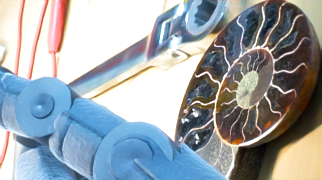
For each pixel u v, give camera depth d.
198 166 0.195
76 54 0.577
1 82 0.225
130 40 0.507
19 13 0.731
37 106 0.216
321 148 0.313
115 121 0.209
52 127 0.212
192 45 0.414
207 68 0.382
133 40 0.503
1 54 0.718
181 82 0.430
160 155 0.196
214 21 0.399
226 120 0.350
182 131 0.380
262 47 0.349
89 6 0.593
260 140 0.326
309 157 0.317
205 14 0.425
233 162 0.333
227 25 0.382
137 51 0.468
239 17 0.375
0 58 0.725
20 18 0.726
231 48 0.371
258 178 0.340
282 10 0.347
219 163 0.341
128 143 0.199
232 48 0.371
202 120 0.373
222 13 0.395
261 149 0.341
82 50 0.570
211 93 0.370
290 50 0.330
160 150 0.197
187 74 0.428
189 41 0.413
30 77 0.638
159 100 0.443
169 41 0.432
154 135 0.199
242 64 0.357
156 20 0.457
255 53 0.352
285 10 0.345
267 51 0.344
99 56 0.539
